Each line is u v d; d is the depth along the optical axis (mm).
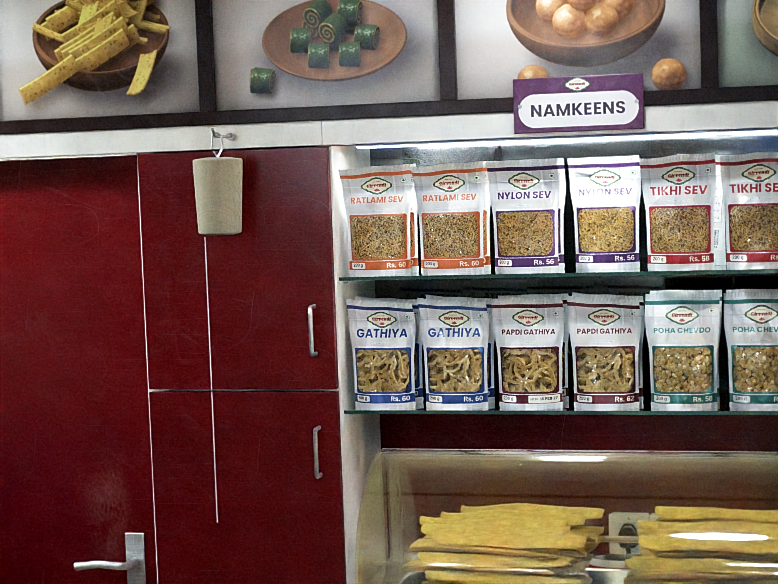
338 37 3304
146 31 3406
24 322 3567
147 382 3506
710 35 3105
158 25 3398
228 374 3395
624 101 3150
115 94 3435
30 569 3613
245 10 3348
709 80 3113
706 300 3214
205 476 3427
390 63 3281
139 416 3517
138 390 3513
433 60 3259
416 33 3263
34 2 3463
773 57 3094
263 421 3384
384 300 3411
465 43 3240
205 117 3372
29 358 3571
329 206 3311
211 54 3359
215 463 3419
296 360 3355
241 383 3389
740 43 3107
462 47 3242
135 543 3539
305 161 3315
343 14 3297
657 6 3140
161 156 3392
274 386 3372
